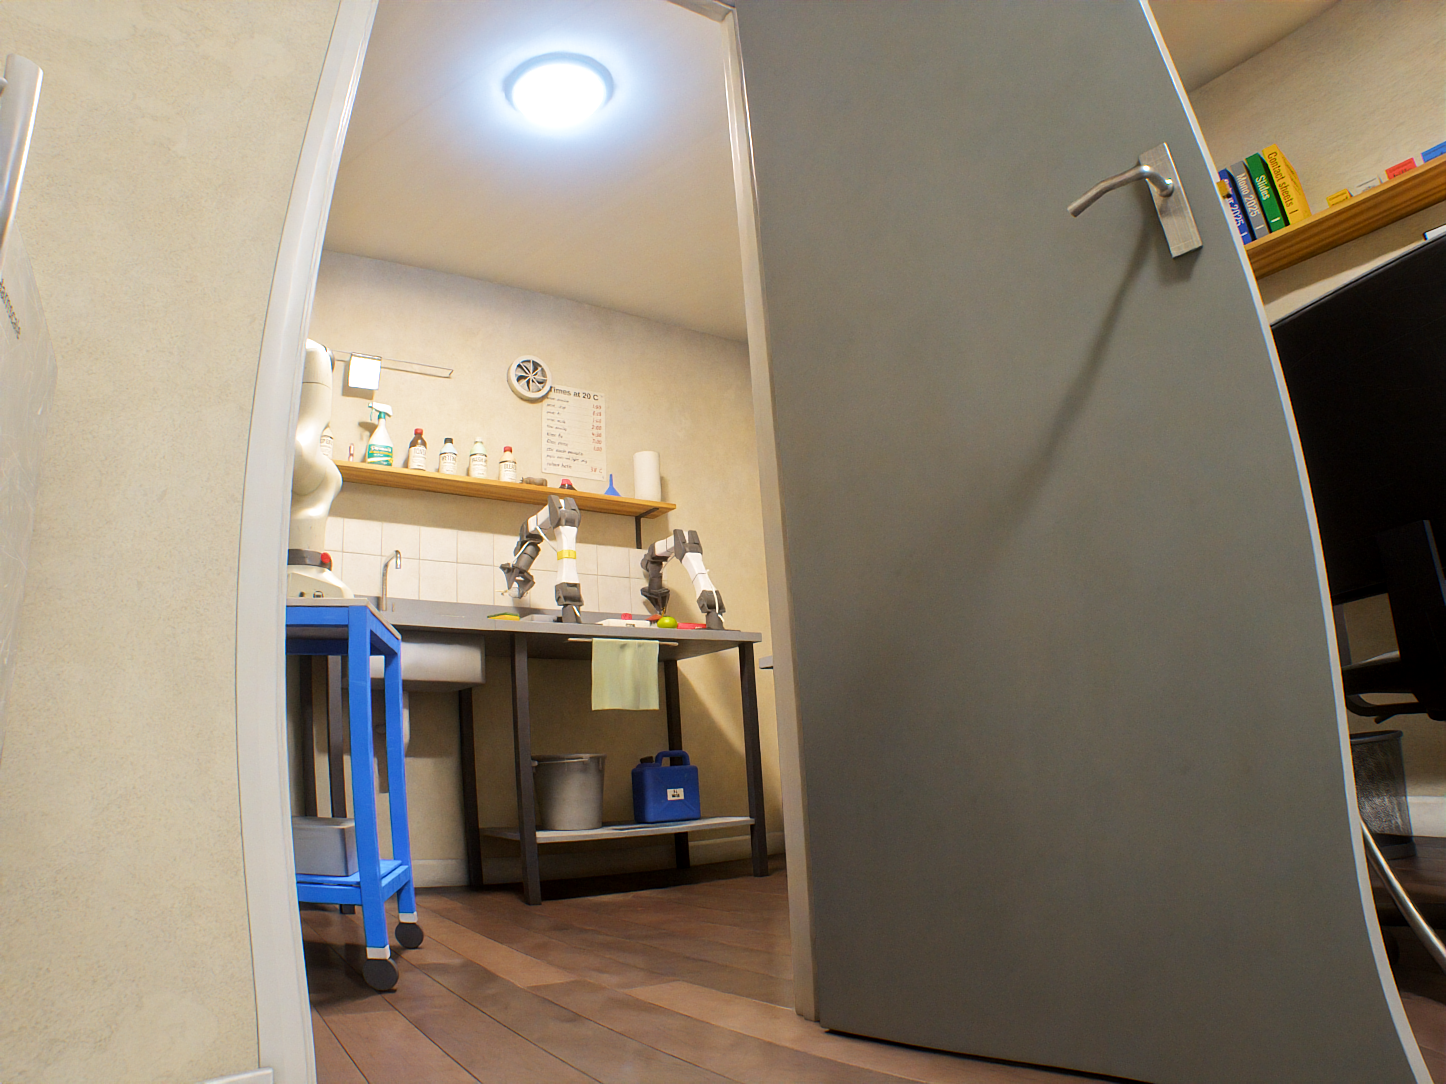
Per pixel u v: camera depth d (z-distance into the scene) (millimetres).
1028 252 1074
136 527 823
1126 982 842
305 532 1795
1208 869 795
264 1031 767
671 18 2297
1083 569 979
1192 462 877
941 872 1081
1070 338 1017
